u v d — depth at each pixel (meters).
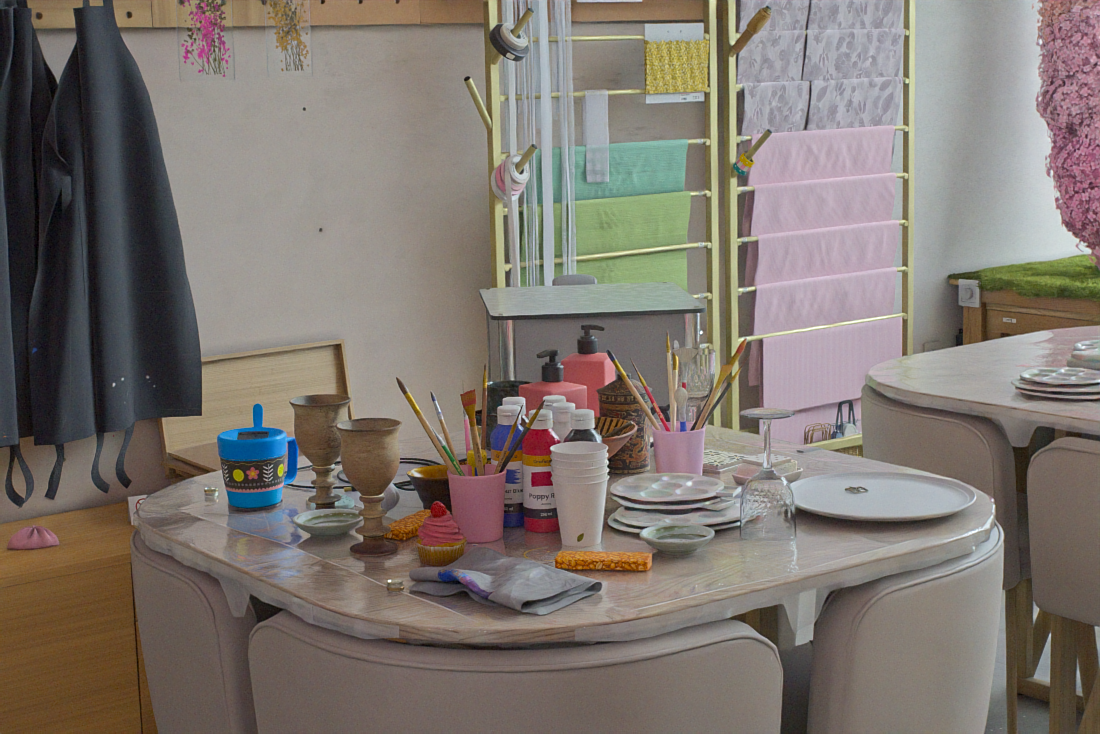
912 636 2.433
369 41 4.587
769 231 5.319
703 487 2.635
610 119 5.077
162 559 2.608
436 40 4.705
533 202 4.768
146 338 4.245
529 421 2.500
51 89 4.034
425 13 4.631
